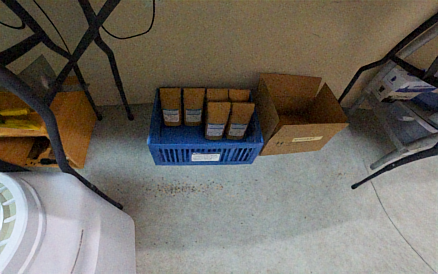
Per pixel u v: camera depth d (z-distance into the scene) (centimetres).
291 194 80.0
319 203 77.8
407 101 92.9
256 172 85.2
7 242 20.5
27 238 21.0
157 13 59.9
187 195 76.7
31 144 76.9
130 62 77.8
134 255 57.5
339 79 94.0
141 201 73.0
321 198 79.3
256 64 85.3
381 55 78.2
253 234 69.0
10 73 22.5
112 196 72.4
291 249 65.2
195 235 67.4
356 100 101.7
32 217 22.4
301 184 83.1
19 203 22.6
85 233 30.2
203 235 67.6
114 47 69.5
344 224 71.5
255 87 98.1
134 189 75.6
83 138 79.5
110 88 88.9
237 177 83.2
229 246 65.7
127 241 53.9
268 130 78.5
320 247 65.4
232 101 78.2
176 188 78.0
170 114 87.2
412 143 67.6
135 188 75.9
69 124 67.0
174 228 68.2
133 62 78.0
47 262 23.1
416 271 63.2
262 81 80.3
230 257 62.9
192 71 86.5
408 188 84.3
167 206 73.1
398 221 73.3
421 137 65.5
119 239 47.4
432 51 79.2
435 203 80.7
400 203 78.7
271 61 84.0
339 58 81.1
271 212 74.9
